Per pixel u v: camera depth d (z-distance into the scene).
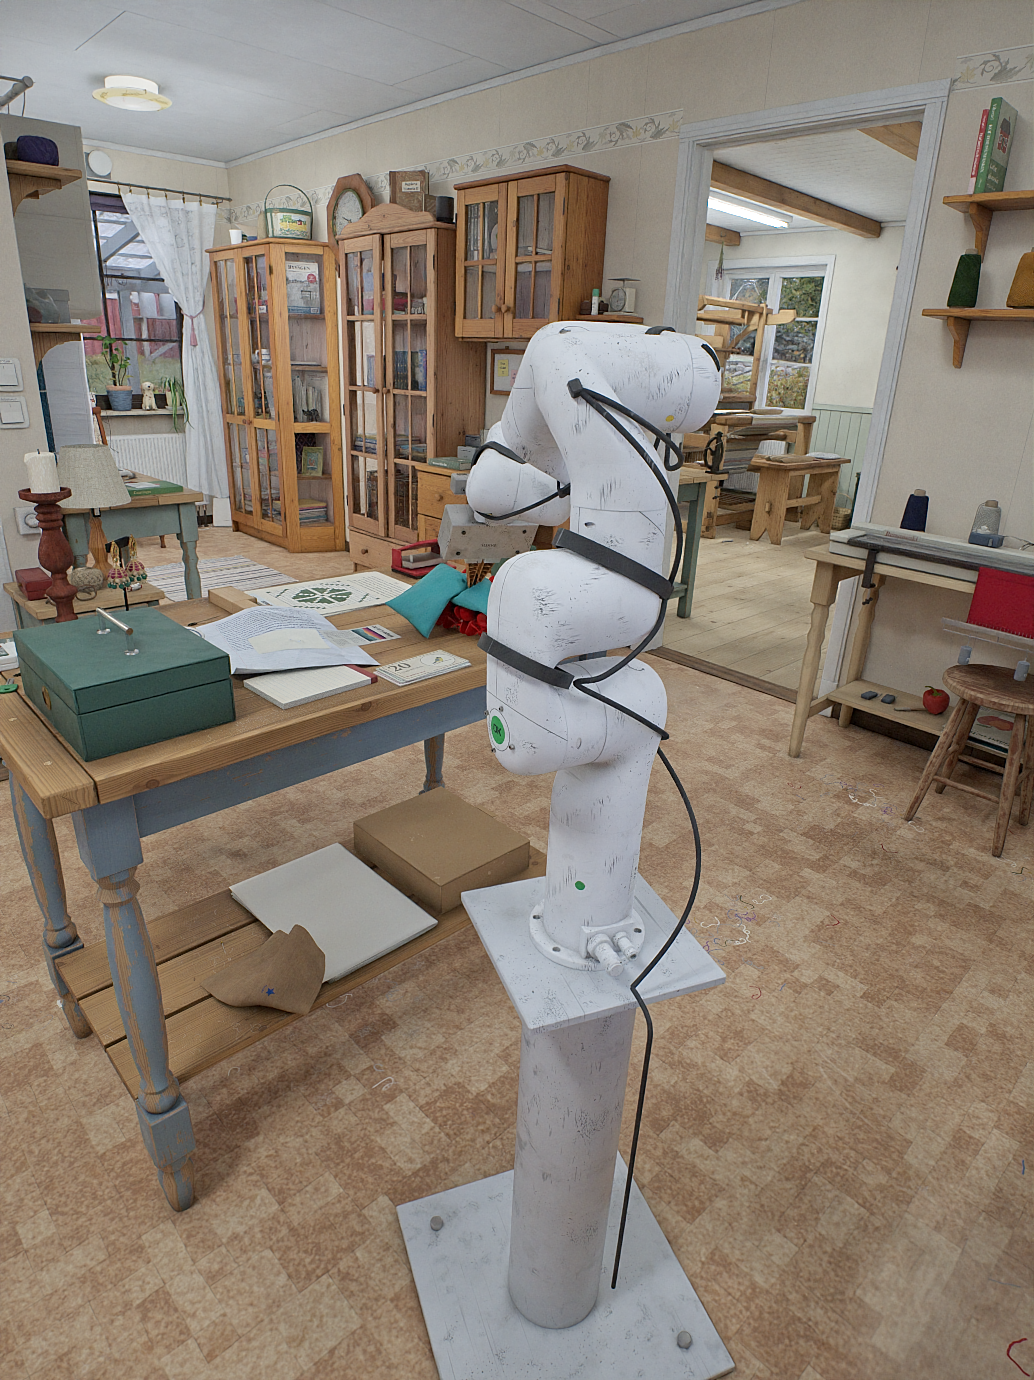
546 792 2.435
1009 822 2.371
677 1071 1.483
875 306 6.452
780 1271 1.146
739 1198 1.252
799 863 2.134
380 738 1.190
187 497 2.539
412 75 3.478
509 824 2.259
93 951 1.406
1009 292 2.226
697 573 5.101
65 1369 0.985
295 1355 1.020
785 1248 1.178
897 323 2.543
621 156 3.127
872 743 2.851
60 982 1.408
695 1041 1.552
